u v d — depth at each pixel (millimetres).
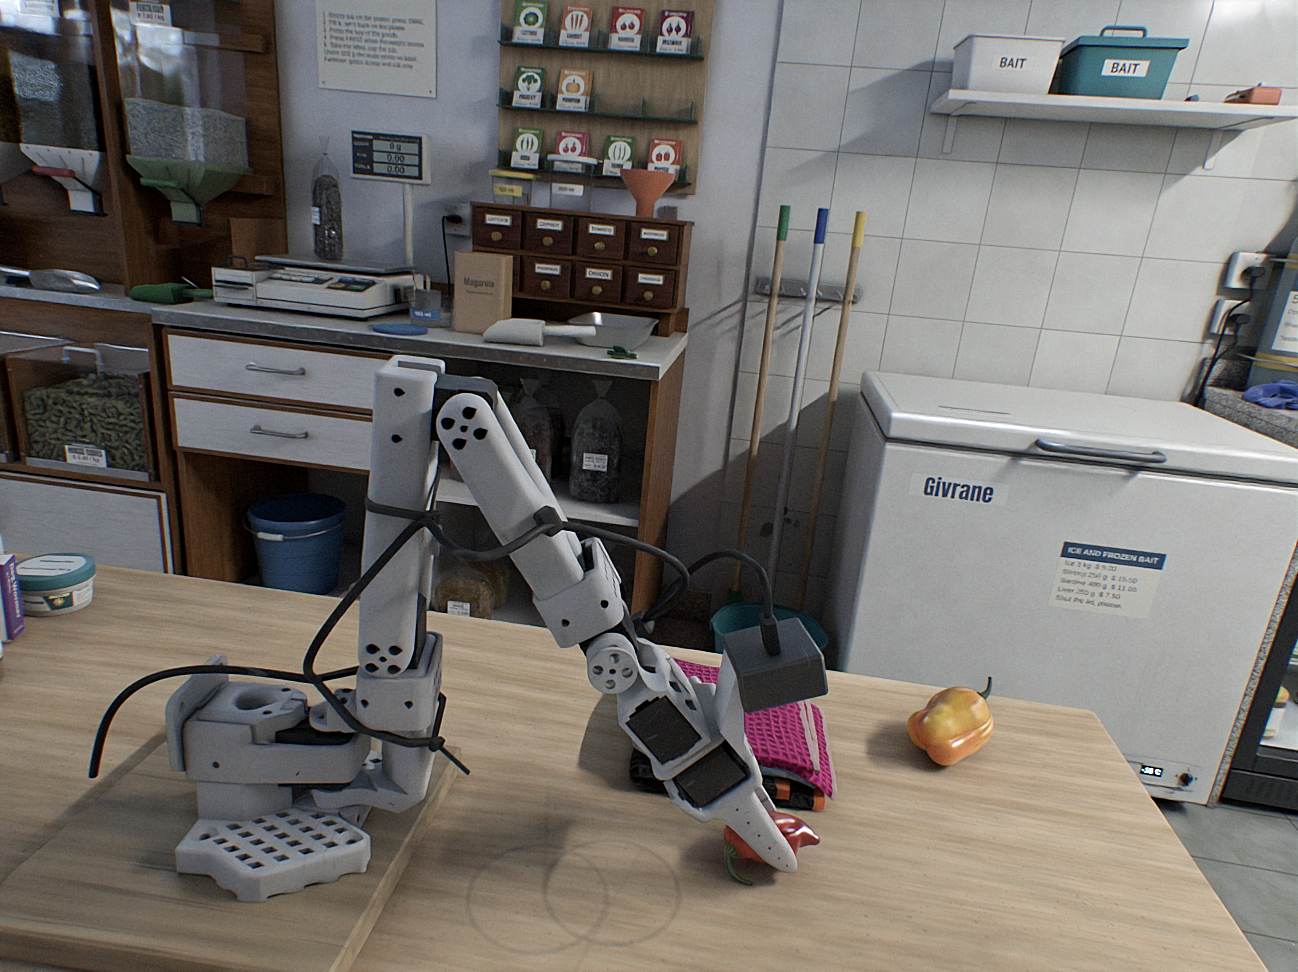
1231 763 1960
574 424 2533
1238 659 1809
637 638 457
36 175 2553
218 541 2300
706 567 2643
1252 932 1634
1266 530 1723
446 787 503
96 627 661
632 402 2486
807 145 2232
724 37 2199
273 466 2516
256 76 2372
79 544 2199
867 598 1892
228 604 713
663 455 2189
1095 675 1866
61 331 2351
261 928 386
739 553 420
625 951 412
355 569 2576
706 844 486
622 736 579
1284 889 1755
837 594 2227
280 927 388
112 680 595
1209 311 2210
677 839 488
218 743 413
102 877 408
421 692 405
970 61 1949
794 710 575
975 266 2259
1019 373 2322
